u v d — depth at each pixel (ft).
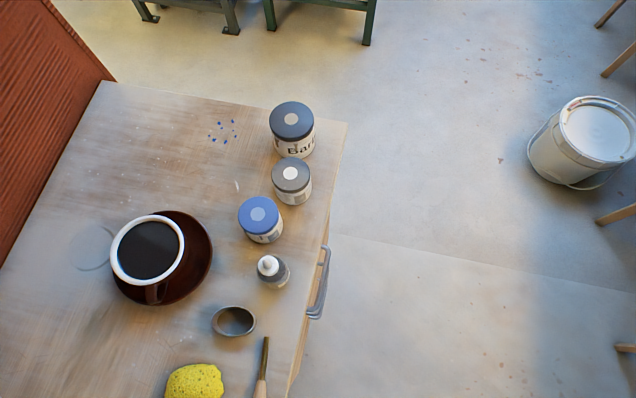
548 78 5.815
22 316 1.788
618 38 6.081
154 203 1.990
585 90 5.723
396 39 6.144
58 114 2.046
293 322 1.760
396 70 5.915
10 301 1.815
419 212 5.046
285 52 6.079
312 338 4.486
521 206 5.055
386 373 4.335
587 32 6.137
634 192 5.104
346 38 6.168
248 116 2.180
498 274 4.729
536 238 4.890
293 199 1.880
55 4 6.549
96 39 6.243
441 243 4.885
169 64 6.027
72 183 2.040
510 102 5.665
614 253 4.804
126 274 1.632
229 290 1.818
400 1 6.449
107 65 6.040
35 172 1.975
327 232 3.876
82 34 6.288
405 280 4.719
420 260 4.809
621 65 5.883
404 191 5.161
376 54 6.037
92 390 1.667
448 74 5.872
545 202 5.071
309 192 1.935
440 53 6.025
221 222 1.946
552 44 6.057
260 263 1.542
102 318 1.777
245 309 1.696
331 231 4.969
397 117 5.598
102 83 2.283
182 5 5.865
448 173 5.250
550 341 4.434
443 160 5.326
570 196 5.097
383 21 6.290
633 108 5.592
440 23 6.255
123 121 2.181
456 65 5.934
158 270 1.640
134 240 1.691
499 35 6.142
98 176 2.053
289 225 1.934
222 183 2.027
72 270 1.866
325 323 4.546
